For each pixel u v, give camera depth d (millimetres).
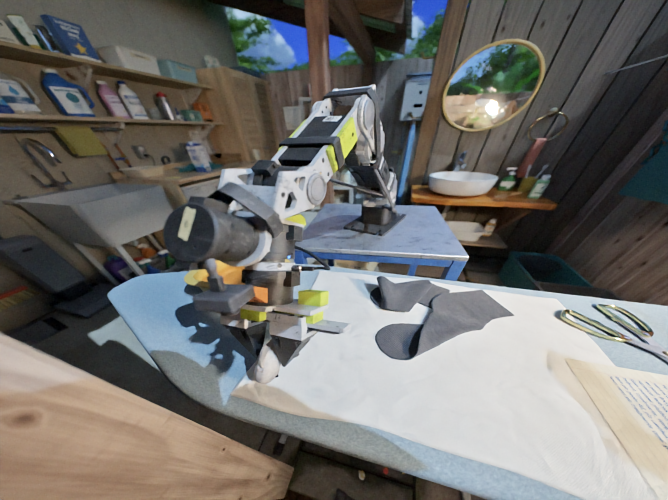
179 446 237
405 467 216
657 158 967
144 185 1558
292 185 212
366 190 493
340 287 466
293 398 272
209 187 1789
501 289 447
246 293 194
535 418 247
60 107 1318
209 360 322
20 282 1375
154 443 206
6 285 1326
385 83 2344
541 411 253
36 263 1301
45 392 128
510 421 245
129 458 185
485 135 1339
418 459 219
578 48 1033
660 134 1102
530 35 1041
